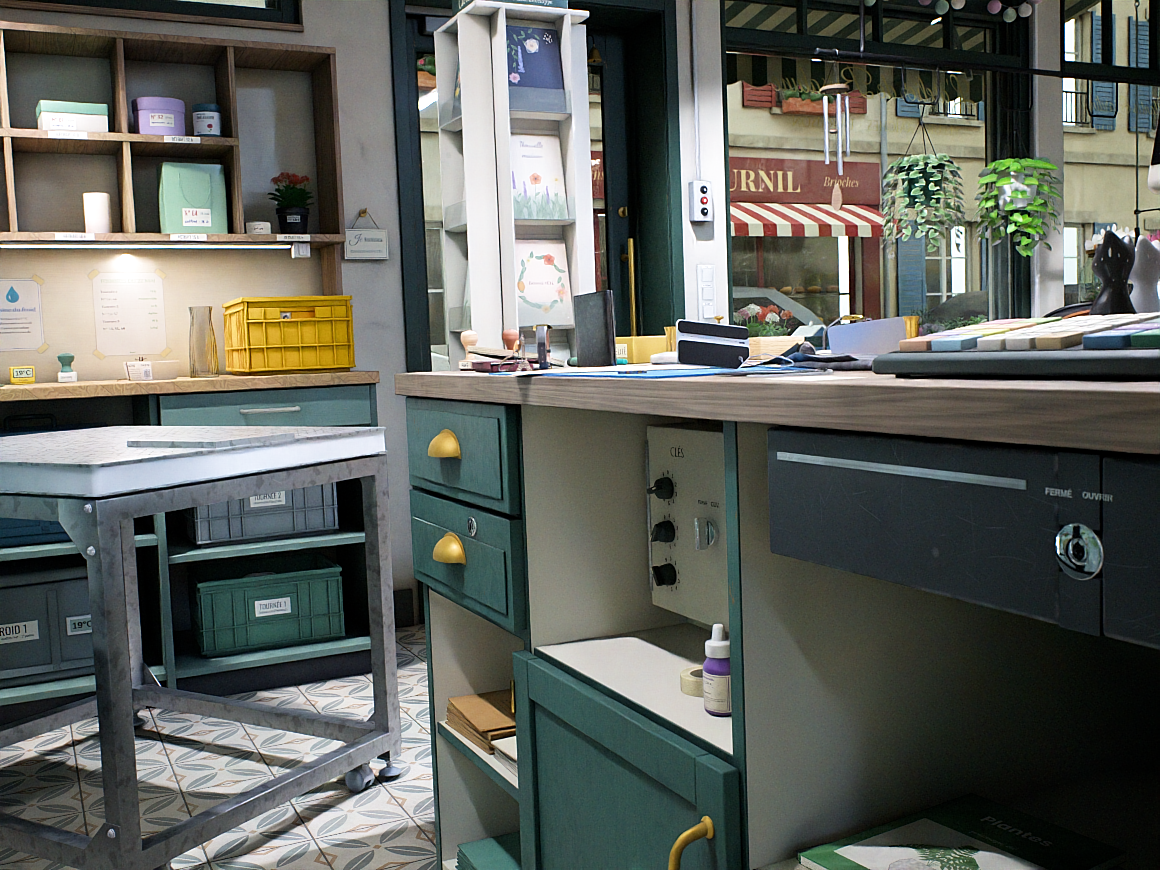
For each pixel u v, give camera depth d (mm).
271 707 2780
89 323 3497
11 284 3398
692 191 4397
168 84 3559
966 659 1190
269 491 2247
